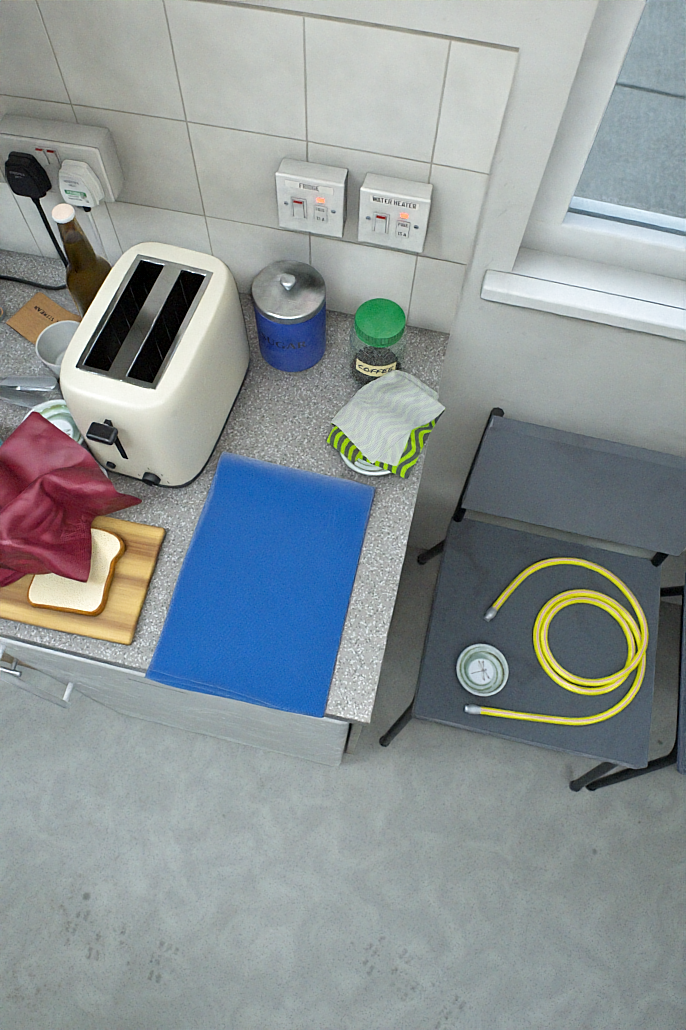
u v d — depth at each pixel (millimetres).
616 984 1528
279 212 903
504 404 1244
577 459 1173
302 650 890
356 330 961
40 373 1050
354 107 778
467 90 730
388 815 1662
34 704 1741
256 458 1001
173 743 1714
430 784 1691
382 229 887
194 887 1590
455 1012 1503
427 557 1771
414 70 723
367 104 771
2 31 777
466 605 1381
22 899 1569
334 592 922
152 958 1531
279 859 1619
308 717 941
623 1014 1505
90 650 890
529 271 964
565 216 936
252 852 1623
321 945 1550
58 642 892
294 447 1010
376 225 883
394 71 729
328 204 873
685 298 953
